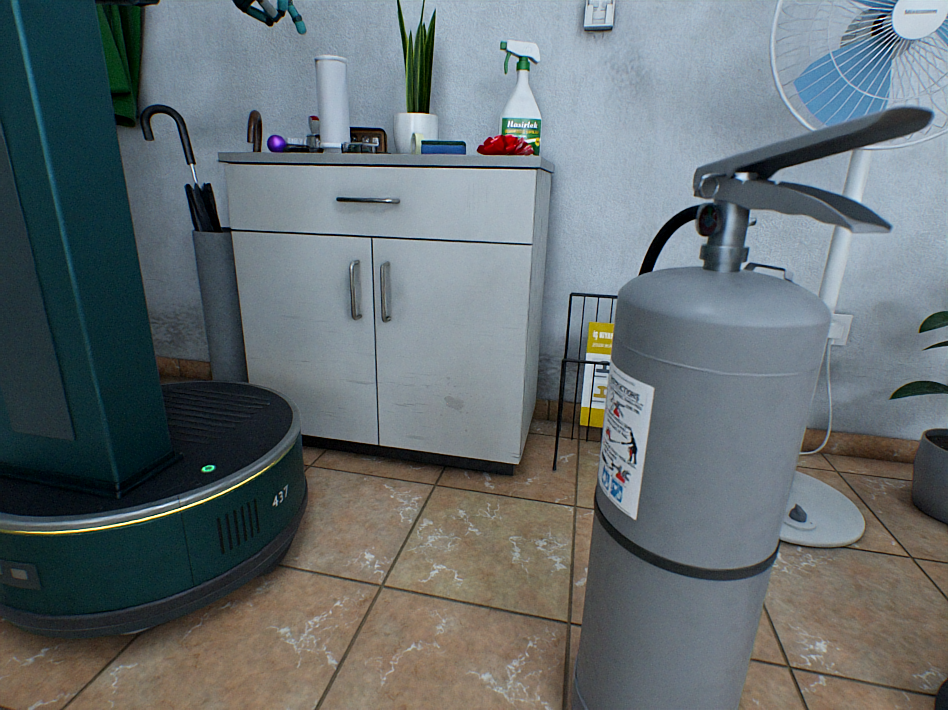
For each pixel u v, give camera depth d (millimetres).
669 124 1290
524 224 1047
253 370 1304
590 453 1399
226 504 799
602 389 1369
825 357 1366
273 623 836
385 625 838
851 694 742
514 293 1093
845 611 890
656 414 495
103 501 734
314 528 1068
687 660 545
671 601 531
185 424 967
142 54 1550
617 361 543
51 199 627
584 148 1350
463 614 863
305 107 1485
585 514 1137
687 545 507
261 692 723
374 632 825
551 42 1296
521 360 1134
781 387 453
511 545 1032
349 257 1155
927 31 834
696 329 452
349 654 785
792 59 1194
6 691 716
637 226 1376
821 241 1289
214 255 1388
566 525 1098
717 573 508
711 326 445
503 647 803
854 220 402
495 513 1132
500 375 1155
